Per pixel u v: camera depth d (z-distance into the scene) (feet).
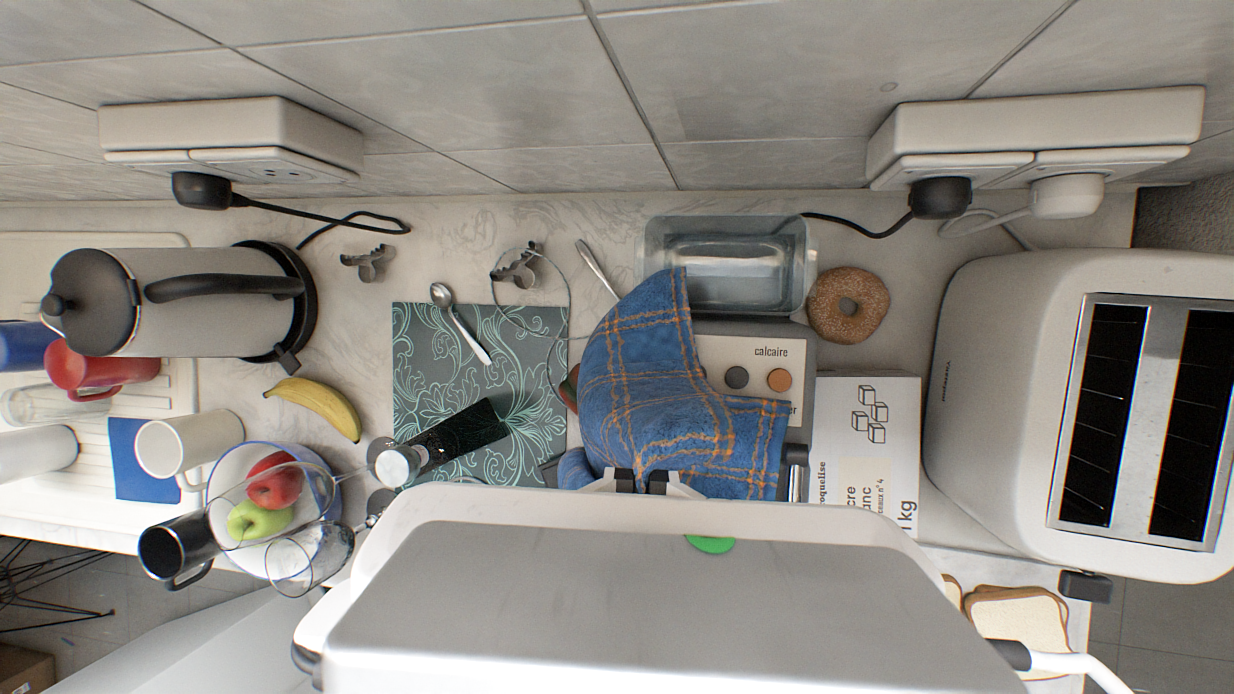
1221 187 1.585
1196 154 1.390
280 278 2.086
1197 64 0.884
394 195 2.266
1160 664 4.303
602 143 1.424
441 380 2.335
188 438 2.338
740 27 0.792
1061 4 0.717
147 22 0.831
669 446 0.864
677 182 1.906
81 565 6.891
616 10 0.763
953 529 1.935
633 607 0.257
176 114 1.173
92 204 2.693
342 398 2.411
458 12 0.769
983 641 0.245
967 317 1.628
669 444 0.865
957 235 1.606
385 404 2.421
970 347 1.584
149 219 2.636
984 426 1.459
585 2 0.744
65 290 1.817
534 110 1.178
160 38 0.883
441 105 1.158
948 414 1.689
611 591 0.268
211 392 2.639
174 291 1.790
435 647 0.225
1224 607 4.178
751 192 1.981
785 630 0.246
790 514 0.674
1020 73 0.924
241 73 1.015
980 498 1.467
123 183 2.177
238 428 2.576
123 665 5.189
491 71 0.974
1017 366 1.341
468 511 0.645
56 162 1.836
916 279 1.897
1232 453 1.216
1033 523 1.318
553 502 0.678
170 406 2.704
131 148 1.216
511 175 1.836
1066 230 1.784
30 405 2.923
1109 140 0.993
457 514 0.636
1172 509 1.329
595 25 0.807
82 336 1.822
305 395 2.365
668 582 0.278
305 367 2.502
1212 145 1.313
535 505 0.668
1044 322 1.281
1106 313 1.361
